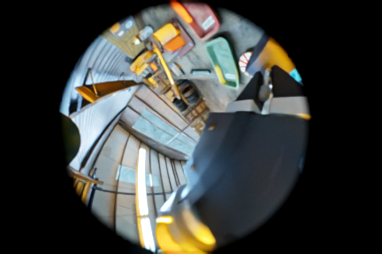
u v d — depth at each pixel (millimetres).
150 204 2413
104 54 231
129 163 3112
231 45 112
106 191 1129
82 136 495
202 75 427
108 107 1110
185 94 3328
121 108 2539
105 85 397
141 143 5137
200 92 3549
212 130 52
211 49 172
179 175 7047
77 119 321
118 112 2401
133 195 2094
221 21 64
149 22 166
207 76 389
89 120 583
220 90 1835
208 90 2548
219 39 104
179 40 206
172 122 5117
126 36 201
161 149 6527
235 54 132
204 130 63
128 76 1054
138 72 731
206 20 78
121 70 678
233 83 239
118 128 3556
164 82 3255
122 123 3769
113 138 2895
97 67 263
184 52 305
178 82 2787
